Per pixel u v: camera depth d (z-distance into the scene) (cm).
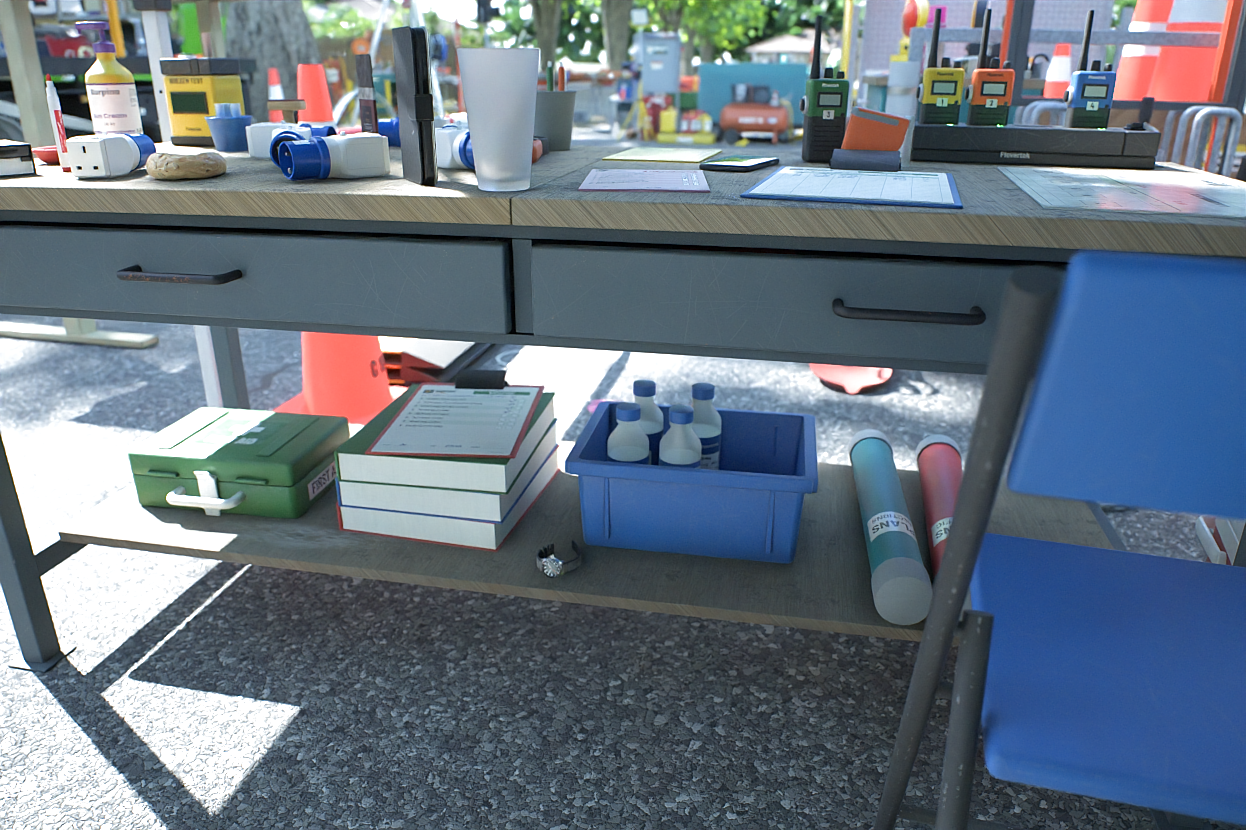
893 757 85.6
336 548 136.6
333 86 1639.4
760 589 126.7
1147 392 42.3
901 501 137.8
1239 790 57.8
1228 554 124.5
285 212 100.0
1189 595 80.0
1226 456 44.1
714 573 130.7
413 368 255.0
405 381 256.0
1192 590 80.8
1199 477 45.7
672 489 130.9
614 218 93.2
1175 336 39.5
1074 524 145.1
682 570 131.4
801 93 1140.7
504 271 99.4
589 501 134.3
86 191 103.9
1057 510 149.8
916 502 152.4
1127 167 131.5
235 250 104.6
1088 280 38.5
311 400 224.7
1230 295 37.1
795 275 93.2
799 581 128.7
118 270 105.4
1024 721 64.4
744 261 93.7
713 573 130.7
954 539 55.5
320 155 106.6
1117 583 81.9
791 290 93.9
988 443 47.9
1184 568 84.4
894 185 102.2
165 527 142.3
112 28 628.1
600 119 1577.0
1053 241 85.7
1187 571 83.9
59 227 109.2
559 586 127.1
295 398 242.9
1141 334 39.9
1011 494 155.4
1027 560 85.8
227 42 1227.8
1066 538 140.7
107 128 143.3
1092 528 143.9
